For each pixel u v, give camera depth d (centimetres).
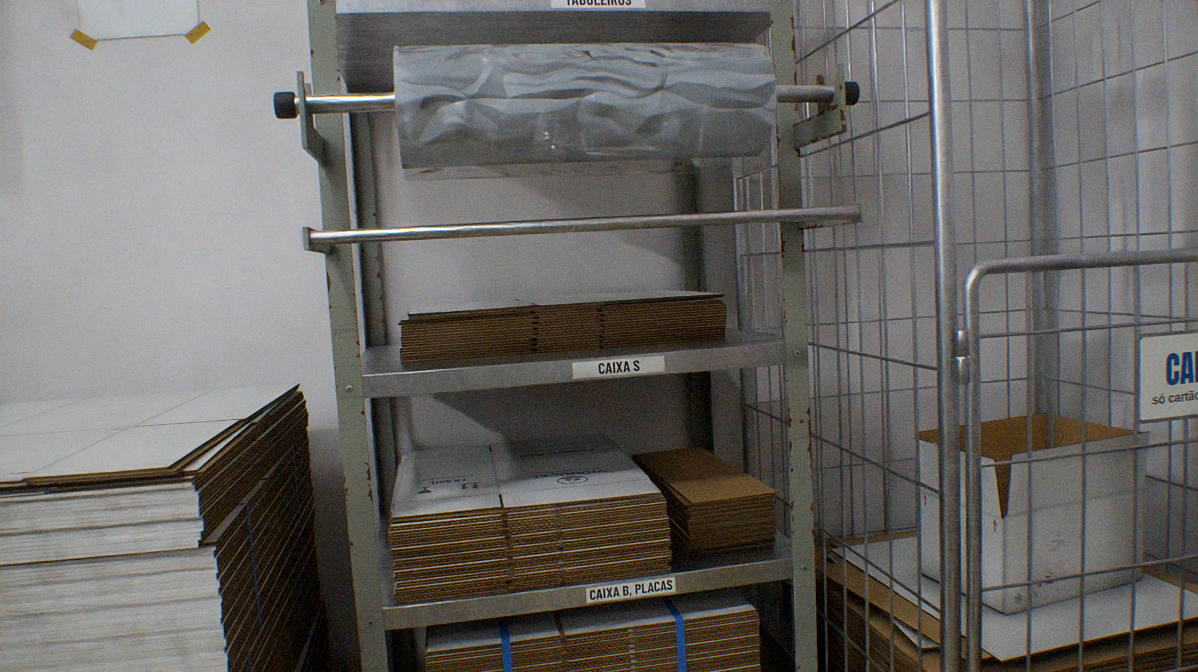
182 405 125.4
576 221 95.9
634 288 170.0
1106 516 131.6
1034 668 114.6
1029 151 178.2
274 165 155.5
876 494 183.4
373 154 158.7
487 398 166.0
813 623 125.5
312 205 157.3
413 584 114.9
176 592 85.3
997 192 183.9
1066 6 173.8
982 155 182.6
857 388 180.7
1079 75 172.1
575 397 169.3
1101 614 124.1
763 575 123.8
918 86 178.6
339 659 164.1
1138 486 133.4
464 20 113.8
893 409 182.7
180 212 152.9
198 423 107.9
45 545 81.8
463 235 93.8
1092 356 174.9
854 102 107.9
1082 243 166.0
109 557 83.9
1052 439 188.8
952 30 179.2
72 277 150.1
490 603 116.4
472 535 116.1
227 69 152.7
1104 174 167.7
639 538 121.0
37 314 149.4
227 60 152.6
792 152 119.7
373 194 157.0
